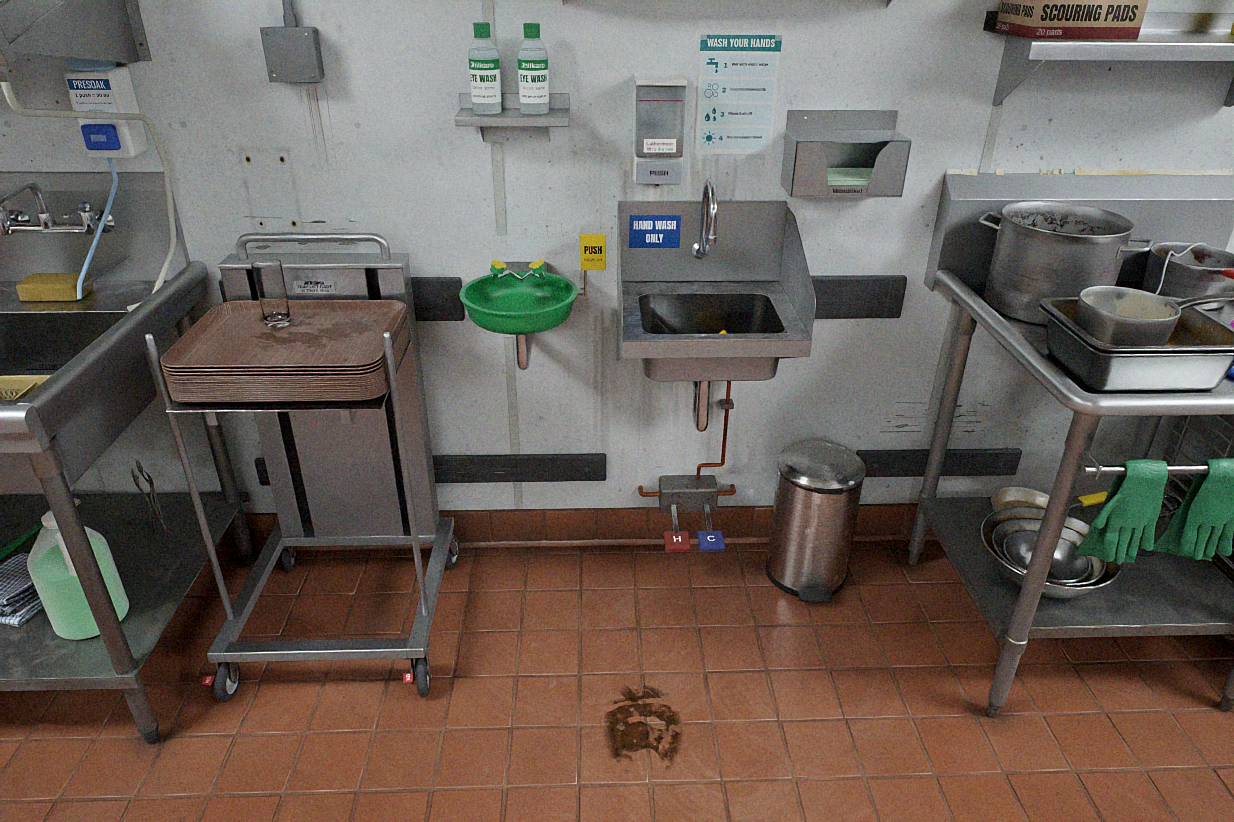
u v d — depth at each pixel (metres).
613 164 2.074
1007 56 1.961
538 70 1.878
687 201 2.113
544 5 1.895
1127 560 1.755
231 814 1.805
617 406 2.406
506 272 2.030
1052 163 2.116
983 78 2.010
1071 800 1.858
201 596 2.403
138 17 1.871
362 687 2.116
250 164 2.038
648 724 2.027
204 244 2.129
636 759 1.939
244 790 1.857
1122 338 1.624
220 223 2.105
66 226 2.009
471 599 2.402
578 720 2.036
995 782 1.896
